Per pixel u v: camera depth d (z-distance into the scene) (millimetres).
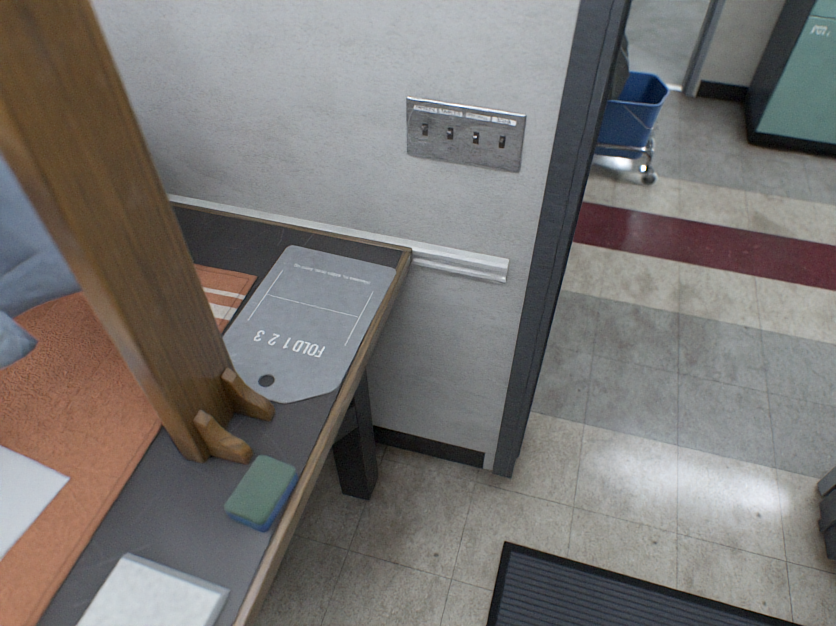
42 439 959
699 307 2422
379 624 1631
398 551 1760
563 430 2037
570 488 1899
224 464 939
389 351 1608
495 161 1087
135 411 996
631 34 4072
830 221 2796
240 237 1288
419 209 1223
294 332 1112
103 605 793
